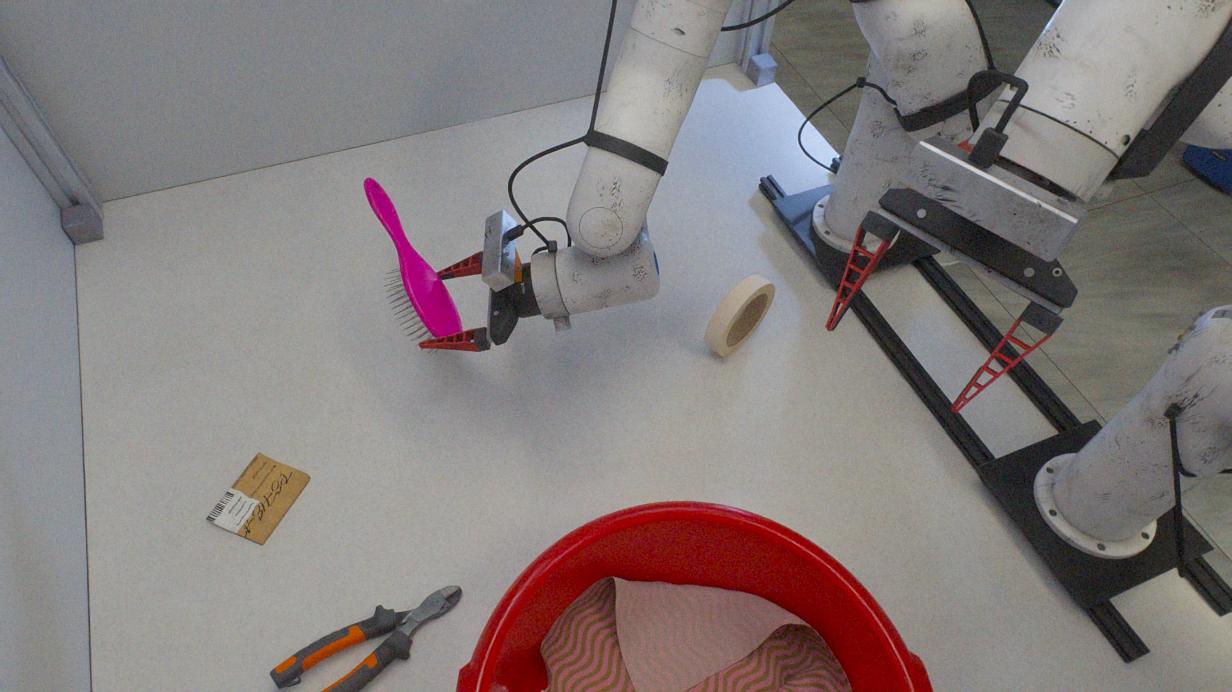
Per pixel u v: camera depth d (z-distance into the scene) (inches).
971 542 35.91
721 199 48.75
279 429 38.06
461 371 40.44
